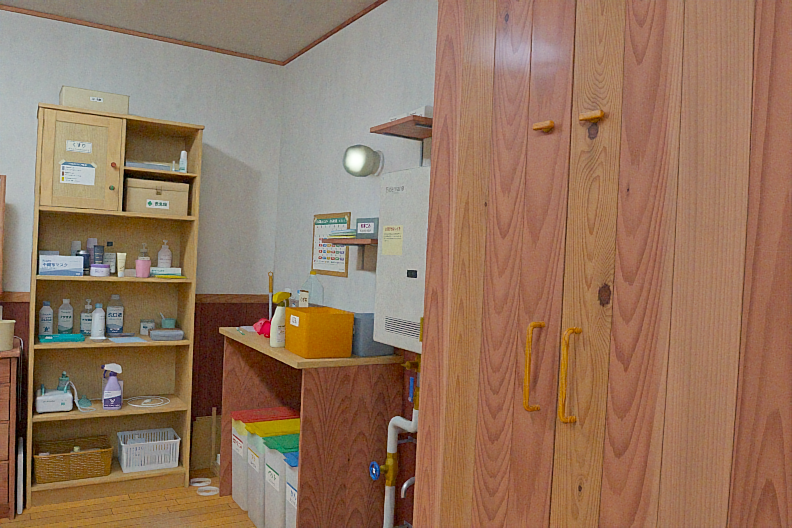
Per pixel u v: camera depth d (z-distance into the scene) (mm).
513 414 1233
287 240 3558
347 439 2332
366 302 2745
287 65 3659
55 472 2861
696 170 913
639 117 1001
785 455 788
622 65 1033
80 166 2852
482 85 1347
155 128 3163
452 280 1419
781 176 806
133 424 3306
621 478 1006
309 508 2259
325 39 3207
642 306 986
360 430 2361
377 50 2738
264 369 3172
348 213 2907
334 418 2300
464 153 1394
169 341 3097
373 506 2405
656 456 953
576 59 1120
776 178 812
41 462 2825
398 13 2596
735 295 856
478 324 1333
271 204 3704
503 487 1247
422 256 1929
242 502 2924
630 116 1016
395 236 2068
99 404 3088
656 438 954
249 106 3608
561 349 1129
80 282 3144
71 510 2799
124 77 3240
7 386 2638
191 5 2875
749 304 838
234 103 3561
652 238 974
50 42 3047
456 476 1379
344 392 2318
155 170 3030
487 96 1332
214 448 3424
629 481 993
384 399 2413
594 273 1071
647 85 989
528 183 1217
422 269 1927
